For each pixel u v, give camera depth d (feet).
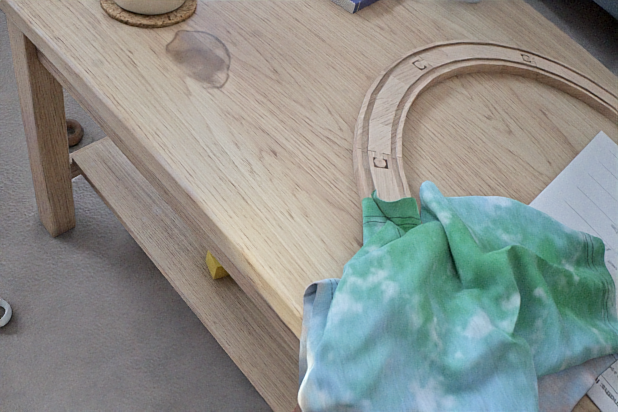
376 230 1.454
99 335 2.927
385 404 1.250
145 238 2.624
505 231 1.503
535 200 1.588
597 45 4.525
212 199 1.539
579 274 1.381
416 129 1.709
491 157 1.673
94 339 2.915
